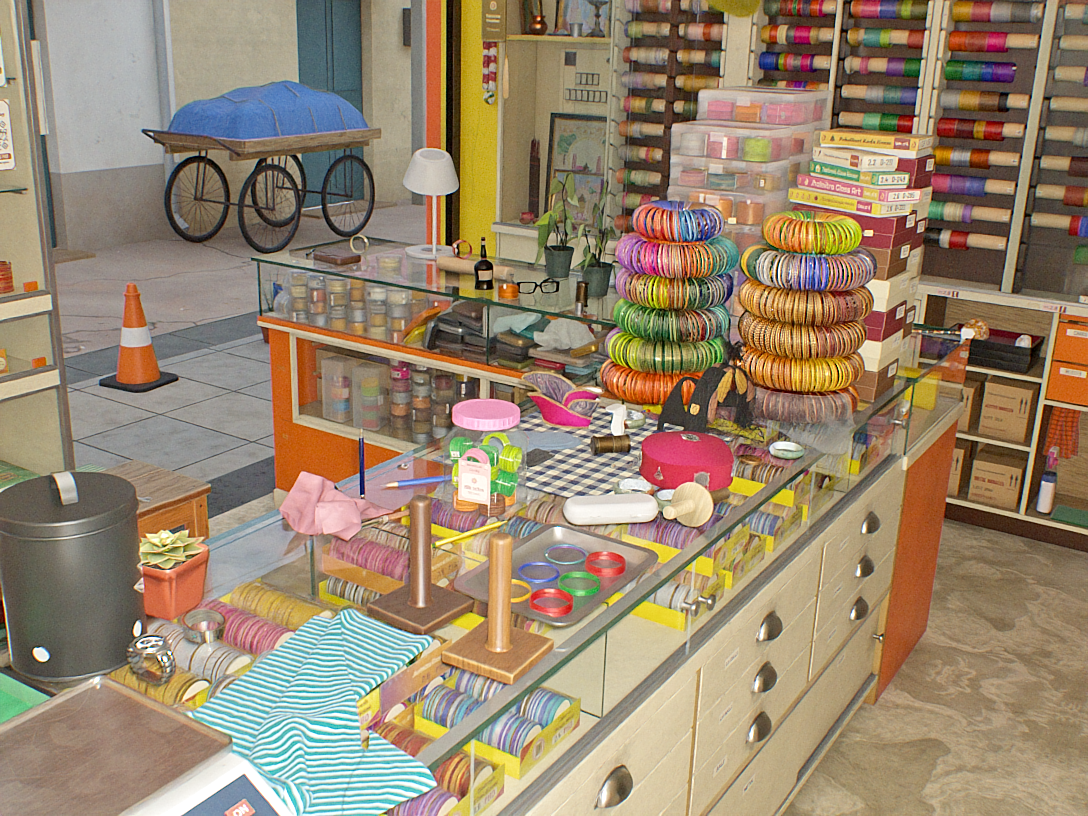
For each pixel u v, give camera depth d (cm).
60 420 323.9
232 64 972.3
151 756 115.5
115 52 876.4
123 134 896.4
